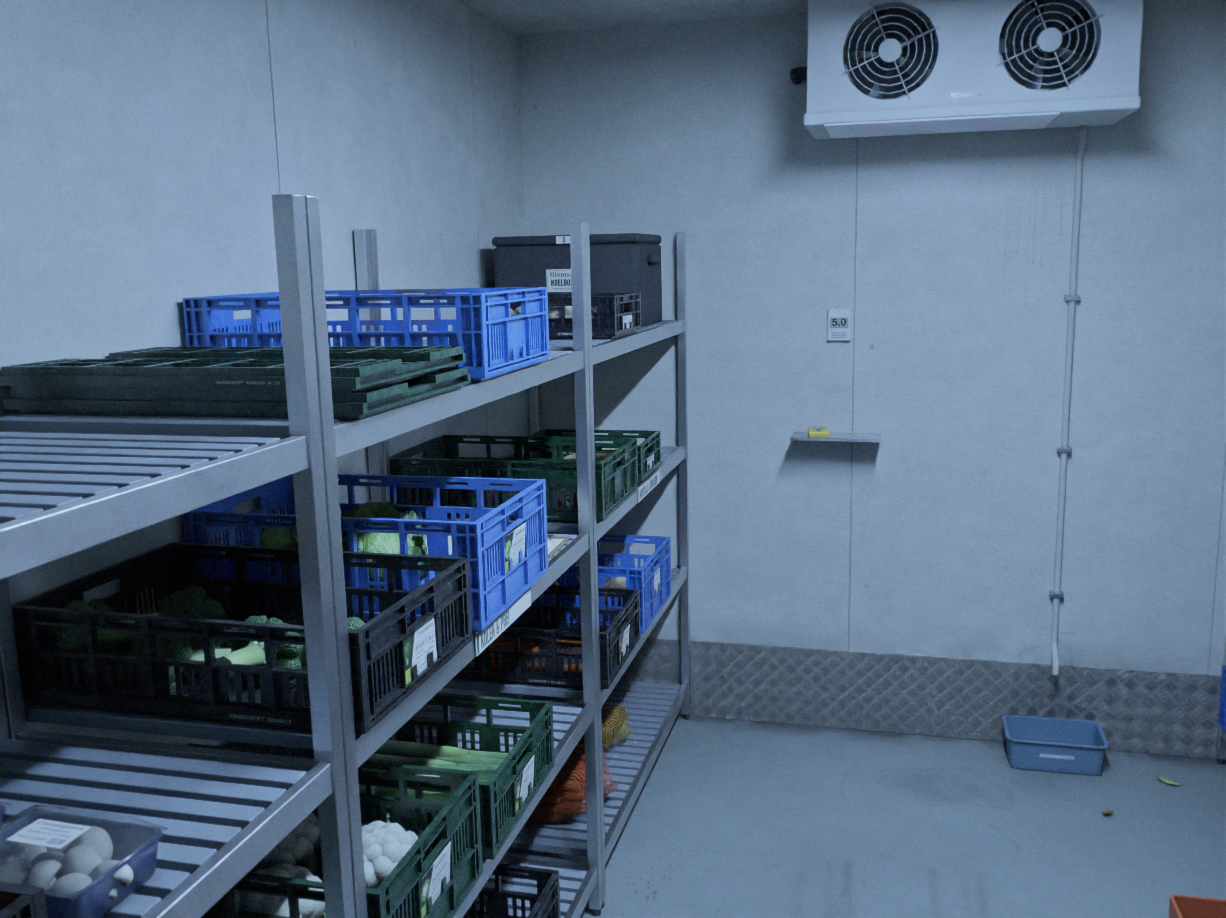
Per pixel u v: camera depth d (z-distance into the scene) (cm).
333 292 240.5
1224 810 337.4
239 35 224.6
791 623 399.1
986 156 354.8
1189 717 370.3
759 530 395.8
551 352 258.0
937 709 391.3
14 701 166.3
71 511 100.5
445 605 180.8
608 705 389.9
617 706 364.4
